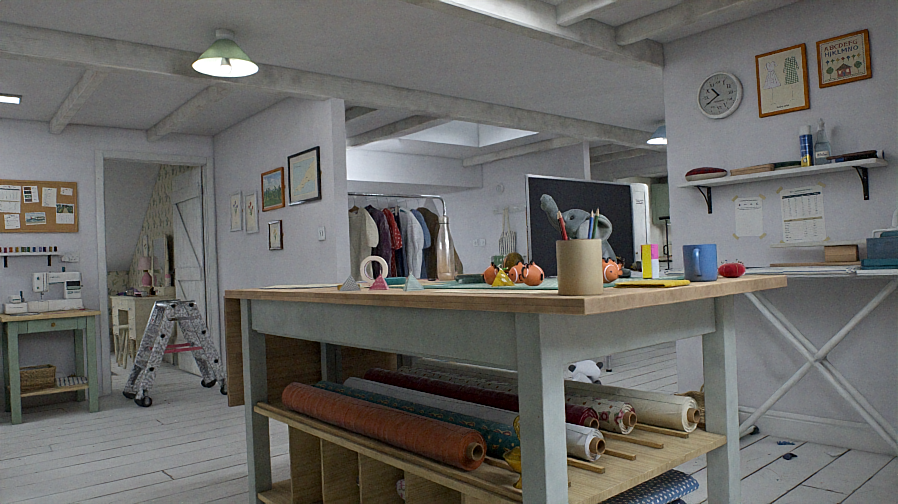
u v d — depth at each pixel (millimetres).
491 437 1663
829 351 2875
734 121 3440
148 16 3021
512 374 2354
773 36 3263
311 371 2762
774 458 2932
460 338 1487
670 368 5383
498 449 1642
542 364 1277
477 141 7006
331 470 2094
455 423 1784
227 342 2529
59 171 4995
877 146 2907
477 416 1902
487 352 1417
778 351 3284
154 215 7384
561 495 1299
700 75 3585
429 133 6573
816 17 3096
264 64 3833
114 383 5725
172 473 3090
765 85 3286
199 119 5156
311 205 4364
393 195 4723
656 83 4646
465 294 1448
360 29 3344
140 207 7550
